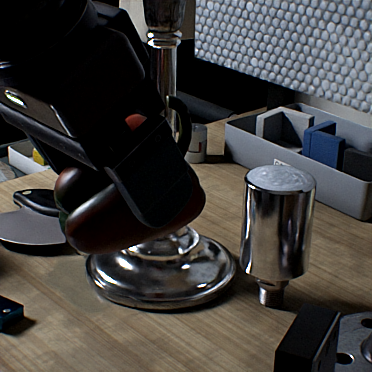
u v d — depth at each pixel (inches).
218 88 165.89
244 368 24.94
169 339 26.21
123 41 16.44
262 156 37.59
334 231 33.18
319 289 29.15
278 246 26.21
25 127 18.67
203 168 38.65
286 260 26.44
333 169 34.40
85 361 25.07
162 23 25.86
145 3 25.89
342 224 33.76
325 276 29.97
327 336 19.53
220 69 177.93
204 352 25.62
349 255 31.42
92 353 25.44
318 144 37.17
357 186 33.58
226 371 24.79
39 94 16.17
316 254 31.43
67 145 17.28
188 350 25.70
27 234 31.36
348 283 29.56
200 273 28.61
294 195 25.55
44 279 29.32
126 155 17.18
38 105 16.58
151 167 17.77
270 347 25.94
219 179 37.55
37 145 20.17
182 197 18.81
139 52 18.37
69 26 16.25
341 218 34.26
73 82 15.99
